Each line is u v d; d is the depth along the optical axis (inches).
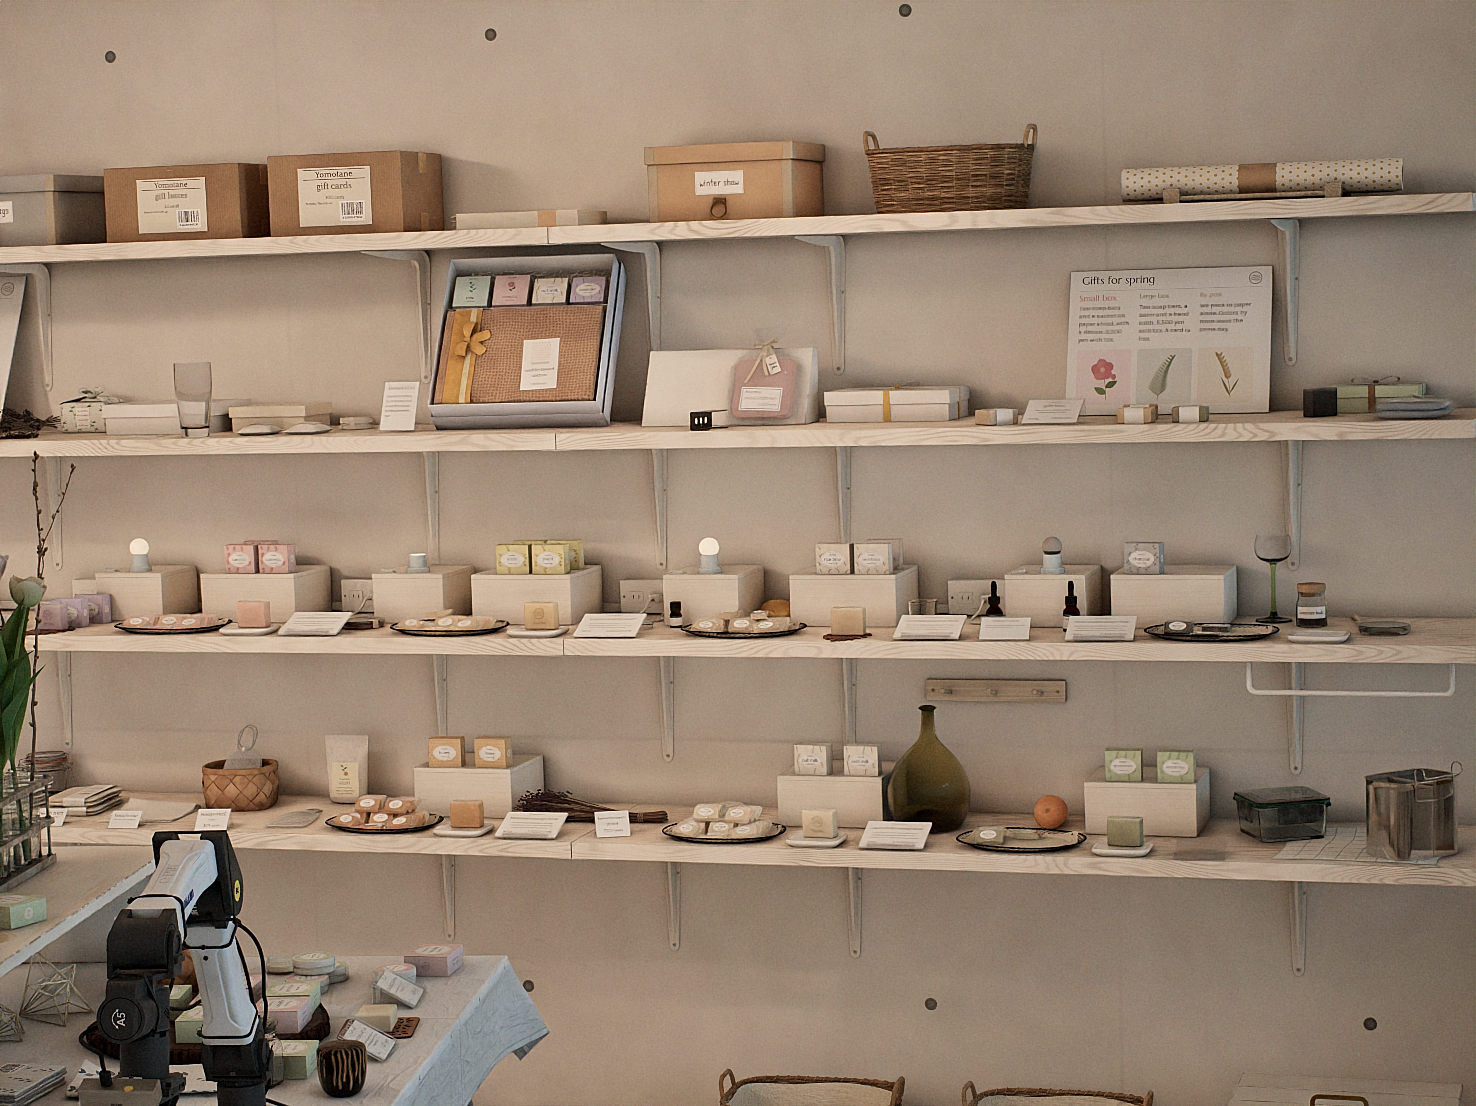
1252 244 223.18
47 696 258.30
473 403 230.72
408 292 244.12
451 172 241.87
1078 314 226.31
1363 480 222.57
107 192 240.04
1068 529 229.70
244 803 244.53
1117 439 211.16
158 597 246.11
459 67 240.70
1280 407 223.84
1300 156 221.44
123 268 251.71
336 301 246.14
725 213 224.85
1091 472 228.68
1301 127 221.19
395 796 249.31
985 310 229.83
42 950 190.13
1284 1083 222.84
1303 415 213.48
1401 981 225.69
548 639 225.88
